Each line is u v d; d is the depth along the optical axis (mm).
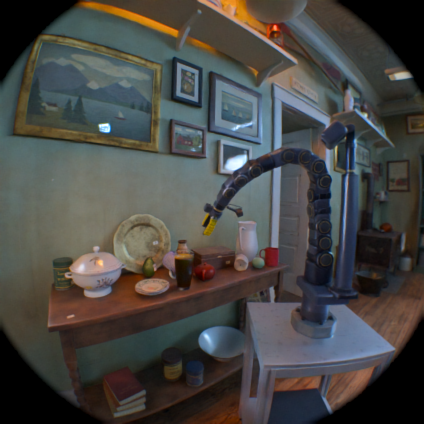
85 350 955
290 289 2556
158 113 1113
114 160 1018
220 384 1206
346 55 2404
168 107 1171
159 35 1108
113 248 1033
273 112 1703
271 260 1209
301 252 2443
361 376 1148
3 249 757
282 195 2667
